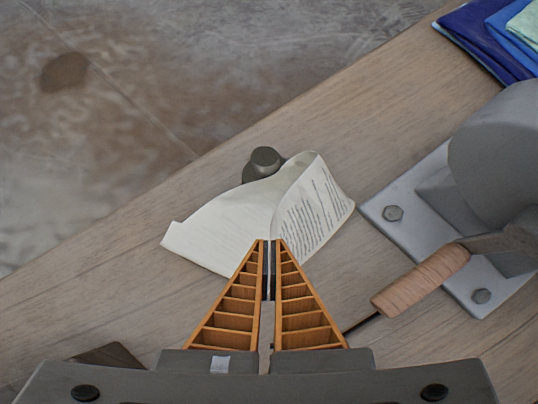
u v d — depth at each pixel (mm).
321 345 106
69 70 1373
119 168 1207
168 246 305
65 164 1247
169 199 333
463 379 70
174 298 303
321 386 78
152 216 330
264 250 175
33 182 1248
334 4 1269
